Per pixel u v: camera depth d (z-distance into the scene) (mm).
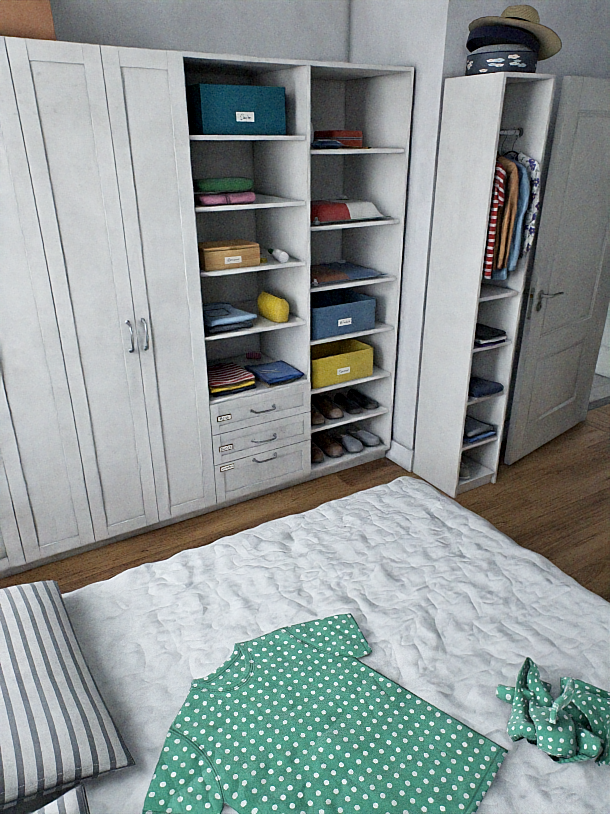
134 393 2747
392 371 3558
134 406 2769
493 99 2631
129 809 1247
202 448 3035
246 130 2675
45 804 1260
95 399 2671
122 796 1278
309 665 1560
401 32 3003
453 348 3148
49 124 2233
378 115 3201
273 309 3074
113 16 2735
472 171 2805
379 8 3097
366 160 3359
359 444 3660
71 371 2568
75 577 2800
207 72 2970
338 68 2796
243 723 1409
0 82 2113
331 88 3343
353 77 3221
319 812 1229
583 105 3027
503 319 3223
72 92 2237
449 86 2819
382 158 3244
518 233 2882
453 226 2973
